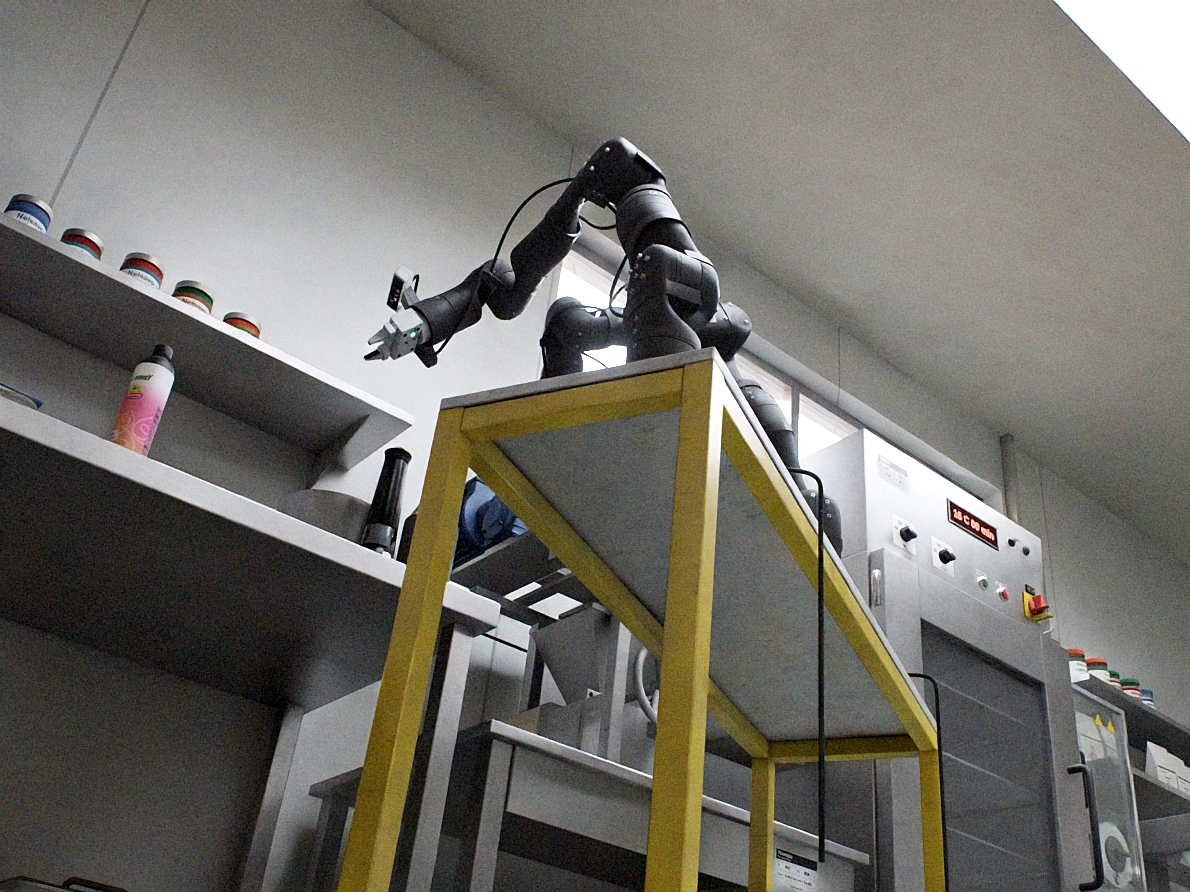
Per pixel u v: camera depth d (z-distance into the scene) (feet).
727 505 4.442
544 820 5.866
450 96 10.364
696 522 3.384
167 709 6.863
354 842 3.294
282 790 6.864
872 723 6.193
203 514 5.137
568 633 7.532
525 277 6.461
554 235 6.256
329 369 8.469
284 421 7.789
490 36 10.279
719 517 4.525
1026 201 11.303
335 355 8.548
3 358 6.981
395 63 10.065
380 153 9.569
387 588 5.605
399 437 8.650
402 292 6.404
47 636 6.579
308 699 7.027
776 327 12.346
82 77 8.023
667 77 10.467
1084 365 13.296
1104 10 9.257
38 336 7.170
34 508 5.244
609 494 4.458
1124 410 13.927
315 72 9.432
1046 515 14.660
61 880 6.174
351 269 8.935
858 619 4.976
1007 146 10.761
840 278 12.460
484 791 5.732
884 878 7.263
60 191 7.612
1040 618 9.702
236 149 8.649
